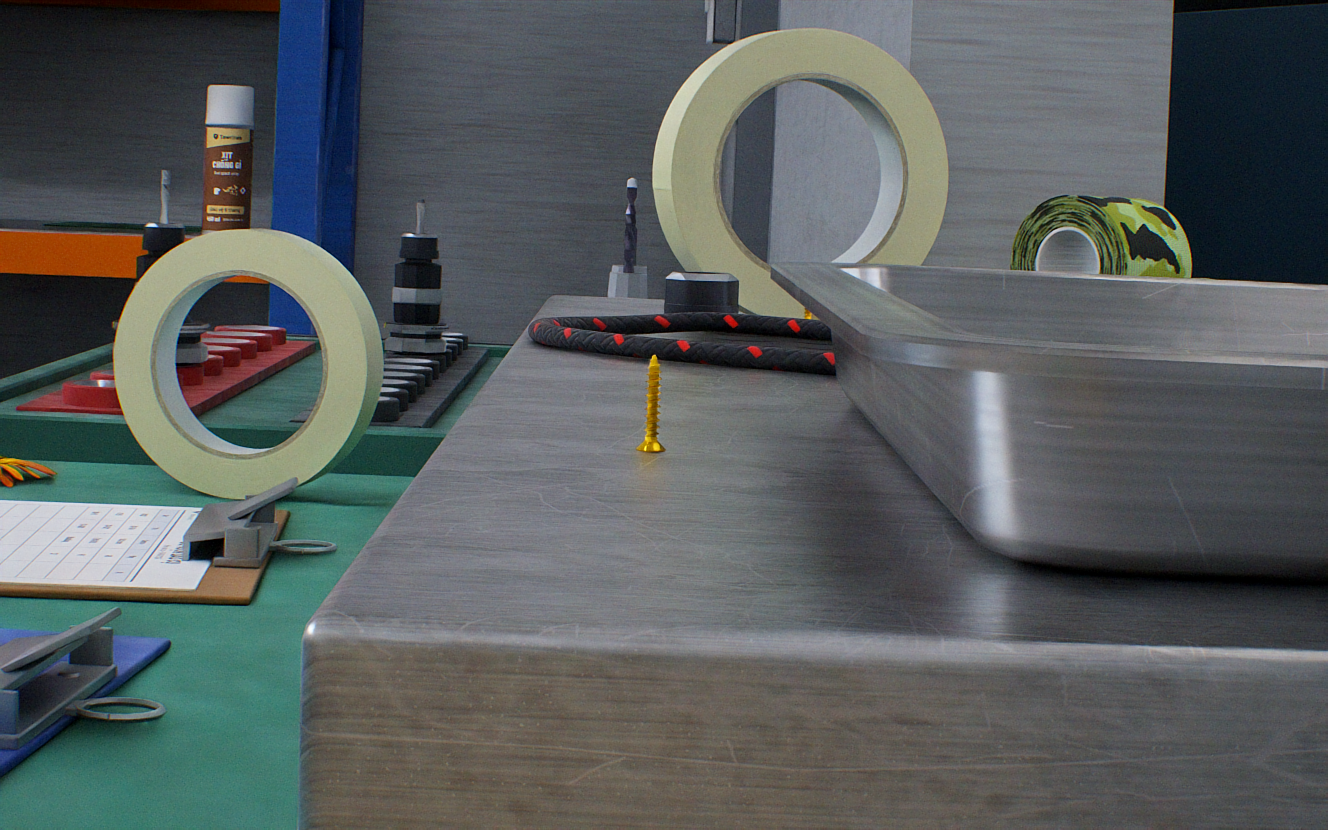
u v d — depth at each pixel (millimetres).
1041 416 396
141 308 1168
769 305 1061
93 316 4076
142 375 1170
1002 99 1232
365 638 342
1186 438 395
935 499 496
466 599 358
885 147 1085
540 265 4081
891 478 528
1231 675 344
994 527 408
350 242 4004
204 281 1162
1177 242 1089
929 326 423
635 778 343
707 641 343
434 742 342
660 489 493
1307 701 344
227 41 4046
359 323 1151
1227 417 394
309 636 343
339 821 343
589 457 542
